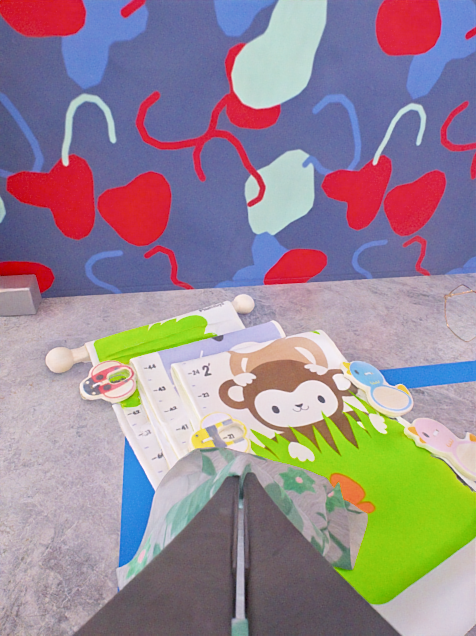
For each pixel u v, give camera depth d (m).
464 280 0.599
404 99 0.454
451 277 0.605
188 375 0.369
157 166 0.444
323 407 0.363
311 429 0.339
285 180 0.481
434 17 0.413
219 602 0.087
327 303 0.528
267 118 0.438
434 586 0.233
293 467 0.292
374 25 0.407
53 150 0.416
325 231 0.530
